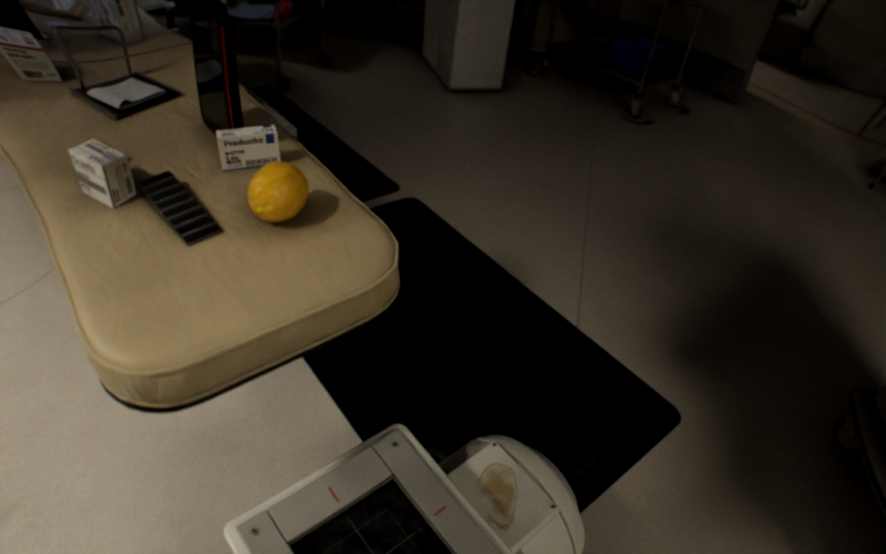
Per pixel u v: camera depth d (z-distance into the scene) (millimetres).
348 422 1447
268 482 1283
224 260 617
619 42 3492
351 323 641
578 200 2569
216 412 1417
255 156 778
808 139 3878
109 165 635
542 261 2142
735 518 1341
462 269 2018
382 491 741
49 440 1253
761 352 1871
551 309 1910
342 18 4162
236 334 535
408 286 1902
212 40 718
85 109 910
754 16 3728
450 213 2341
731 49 4002
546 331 1806
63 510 1128
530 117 3321
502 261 2109
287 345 579
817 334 1991
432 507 720
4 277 1688
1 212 1969
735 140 3509
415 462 770
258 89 3152
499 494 881
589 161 2925
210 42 727
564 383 1634
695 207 2661
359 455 768
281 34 3804
